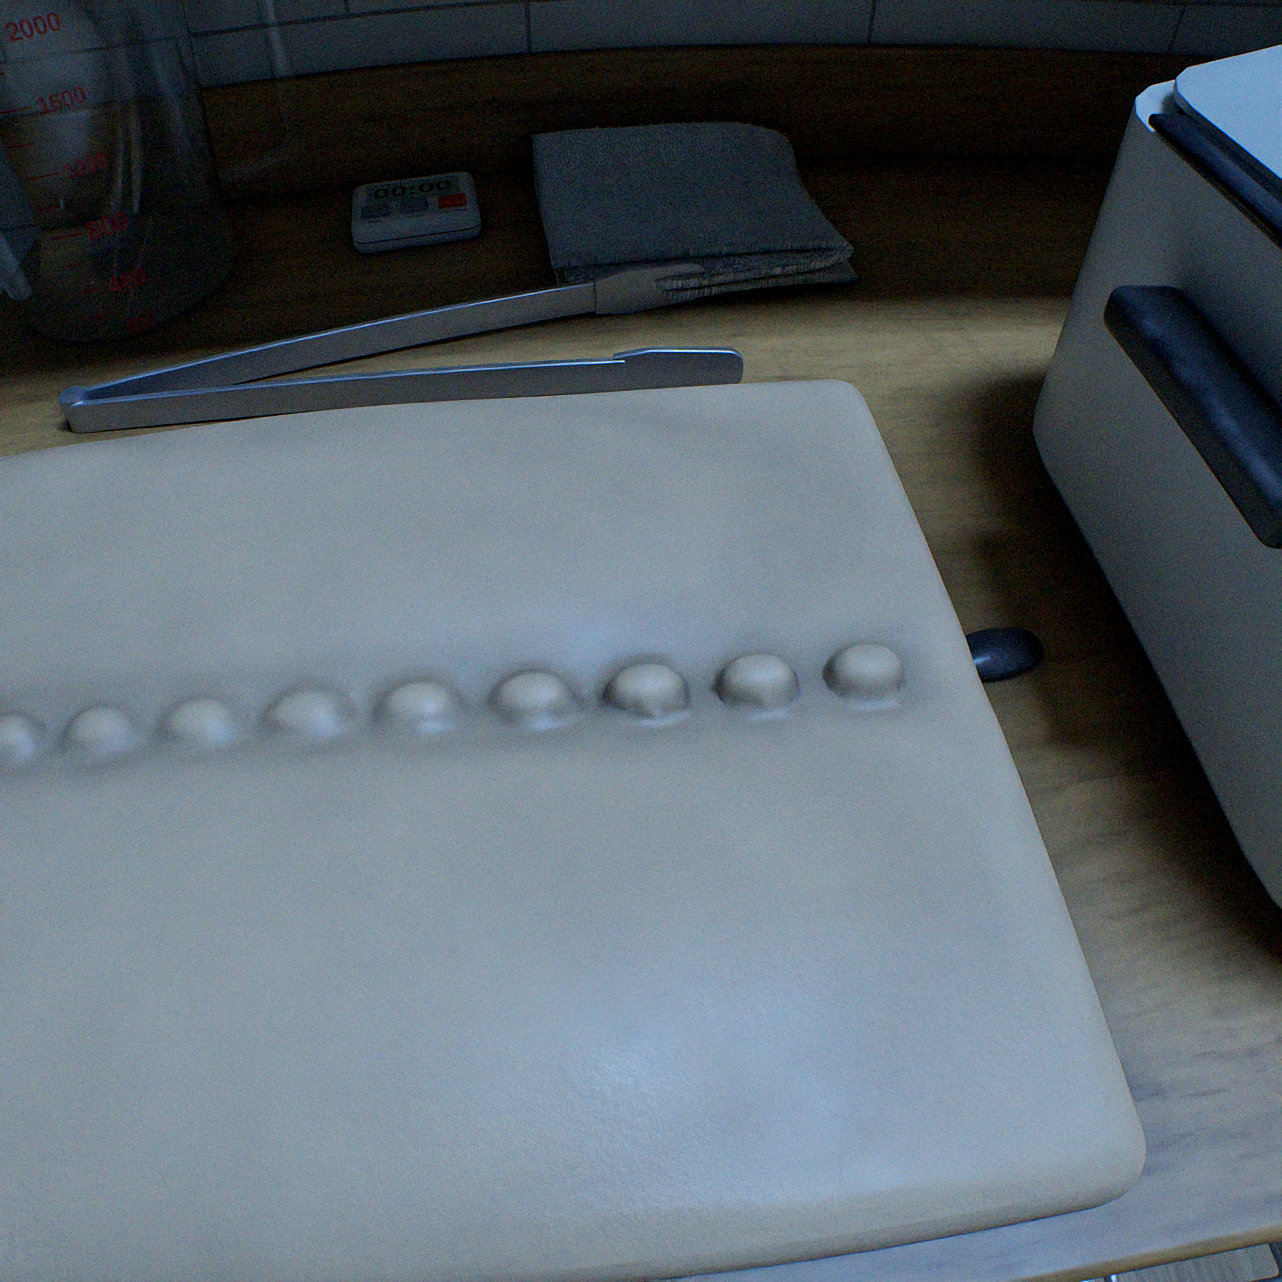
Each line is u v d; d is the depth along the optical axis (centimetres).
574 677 28.6
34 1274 18.3
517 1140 19.8
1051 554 36.2
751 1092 20.7
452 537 30.3
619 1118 20.2
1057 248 51.3
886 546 31.7
